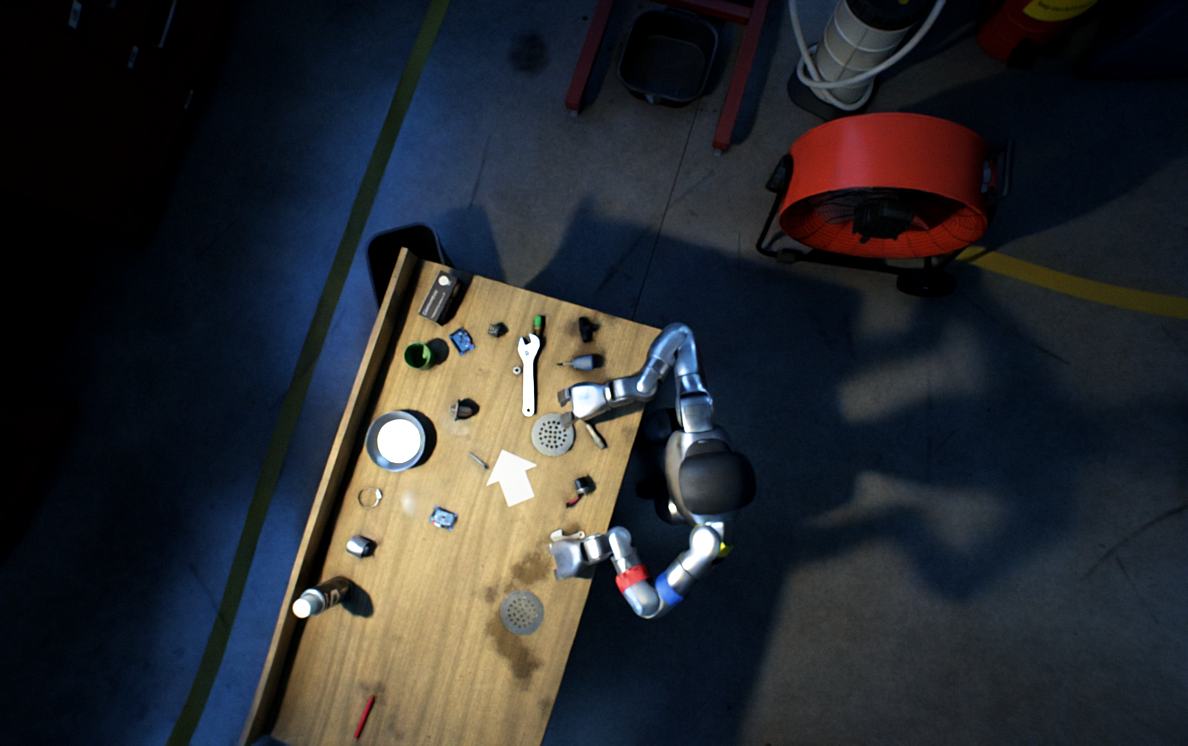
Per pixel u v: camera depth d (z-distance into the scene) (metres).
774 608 2.306
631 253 2.478
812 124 2.499
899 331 2.393
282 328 2.514
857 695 2.256
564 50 2.584
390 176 2.561
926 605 2.278
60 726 2.388
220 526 2.440
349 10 2.657
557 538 1.523
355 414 1.531
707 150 2.508
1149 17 2.257
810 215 2.305
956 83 2.490
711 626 2.310
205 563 2.427
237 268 2.552
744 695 2.277
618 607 2.334
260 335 2.516
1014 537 2.288
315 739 1.503
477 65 2.596
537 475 1.548
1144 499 2.282
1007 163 1.676
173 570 2.430
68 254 2.598
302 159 2.590
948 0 2.530
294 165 2.589
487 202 2.529
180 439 2.486
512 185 2.532
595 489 1.537
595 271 2.477
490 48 2.602
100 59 2.183
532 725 1.484
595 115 2.547
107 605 2.428
